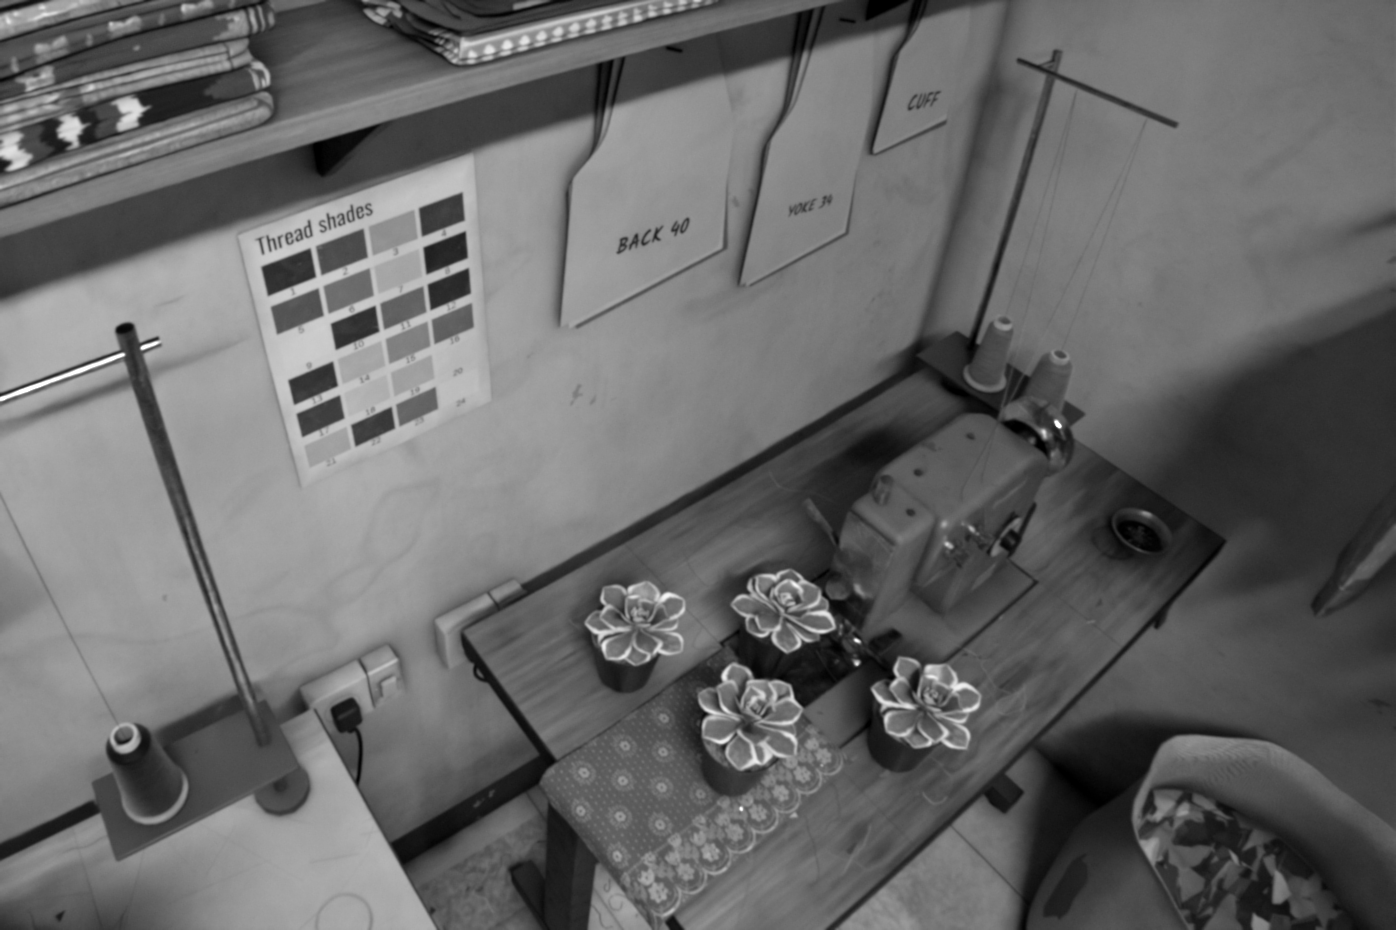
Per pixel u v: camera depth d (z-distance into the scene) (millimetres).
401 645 1258
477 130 914
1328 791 1183
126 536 916
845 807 935
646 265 1129
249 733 915
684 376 1310
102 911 860
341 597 1141
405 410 1041
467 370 1064
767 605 1046
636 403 1278
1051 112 1325
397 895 879
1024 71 1341
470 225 964
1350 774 1204
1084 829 1322
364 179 871
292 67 648
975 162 1470
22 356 766
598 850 923
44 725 976
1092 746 1594
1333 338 1073
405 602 1215
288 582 1077
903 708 936
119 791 861
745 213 1208
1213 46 1095
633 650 1005
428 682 1340
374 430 1030
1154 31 1153
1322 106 1009
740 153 1145
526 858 1608
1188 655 1376
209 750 899
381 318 959
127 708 1033
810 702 1042
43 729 978
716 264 1226
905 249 1491
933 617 1123
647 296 1179
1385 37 937
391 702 1315
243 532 1000
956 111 1381
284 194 833
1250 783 1271
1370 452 1072
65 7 484
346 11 740
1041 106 1190
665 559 1218
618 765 986
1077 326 1397
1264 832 1280
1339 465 1108
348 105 596
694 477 1462
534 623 1144
